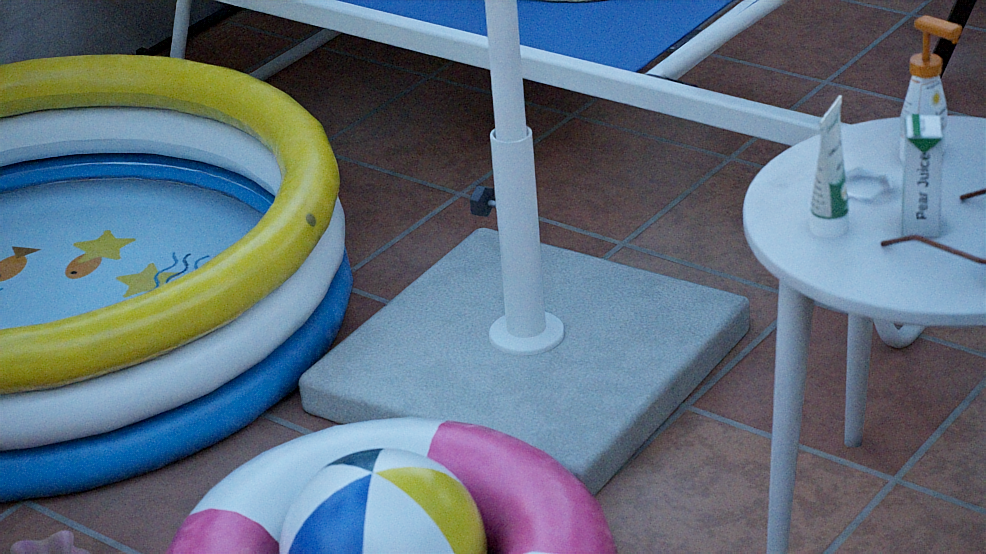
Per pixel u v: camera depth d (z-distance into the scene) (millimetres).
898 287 2091
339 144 3397
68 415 2556
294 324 2732
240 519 2349
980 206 2214
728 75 3505
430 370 2710
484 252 2954
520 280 2691
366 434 2464
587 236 3089
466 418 2613
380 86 3568
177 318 2566
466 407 2633
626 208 3150
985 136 2343
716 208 3130
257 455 2681
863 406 2566
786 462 2309
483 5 3051
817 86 3446
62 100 3181
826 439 2620
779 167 2318
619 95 2810
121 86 3158
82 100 3182
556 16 2999
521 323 2726
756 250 2187
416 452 2440
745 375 2752
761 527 2481
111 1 3632
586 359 2705
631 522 2508
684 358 2692
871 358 2764
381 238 3129
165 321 2558
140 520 2583
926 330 2811
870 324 2491
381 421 2497
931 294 2075
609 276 2874
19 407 2547
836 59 3526
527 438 2567
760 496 2532
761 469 2577
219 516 2351
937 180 2128
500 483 2378
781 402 2271
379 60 3656
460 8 3046
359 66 3641
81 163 3253
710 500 2533
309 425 2729
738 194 3161
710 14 2951
